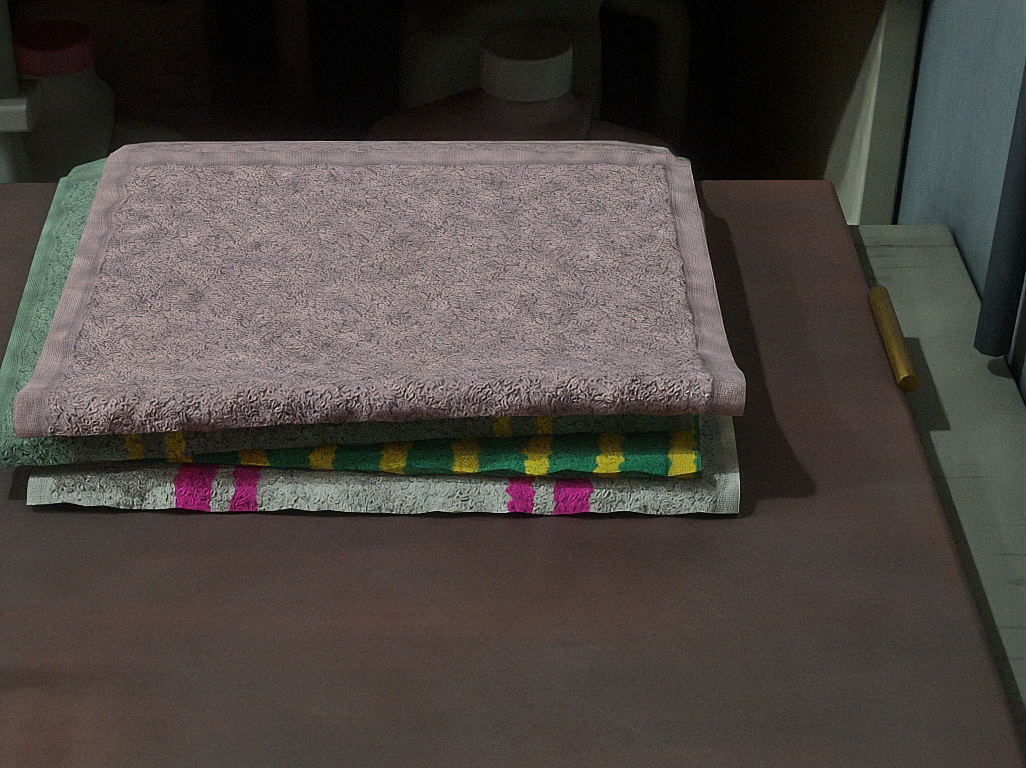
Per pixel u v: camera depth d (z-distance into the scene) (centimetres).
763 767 50.0
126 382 58.6
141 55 114.0
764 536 58.0
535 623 54.6
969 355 70.1
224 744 50.5
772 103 113.3
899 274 74.9
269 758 50.1
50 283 66.0
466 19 109.3
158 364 60.0
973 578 59.5
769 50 114.3
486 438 59.6
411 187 70.0
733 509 58.6
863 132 87.0
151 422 57.1
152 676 52.7
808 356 66.4
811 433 62.5
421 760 50.1
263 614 54.9
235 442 58.6
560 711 51.6
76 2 112.6
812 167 100.1
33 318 64.1
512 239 66.9
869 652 53.7
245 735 50.8
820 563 57.0
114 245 66.4
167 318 62.4
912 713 51.7
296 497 58.5
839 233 73.6
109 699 51.9
